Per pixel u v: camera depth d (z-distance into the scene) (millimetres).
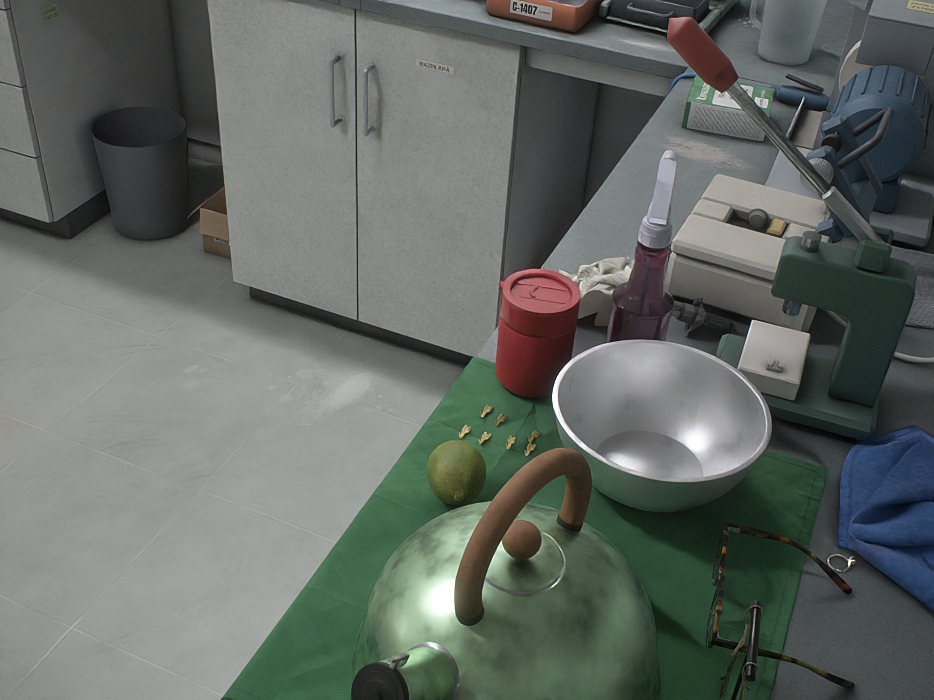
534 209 2502
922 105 1435
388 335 2737
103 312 2777
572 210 2837
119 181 2930
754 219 1339
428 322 2570
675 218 1517
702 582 994
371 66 2234
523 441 1132
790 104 1840
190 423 2463
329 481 2340
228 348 2687
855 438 1151
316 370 2638
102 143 2870
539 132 2361
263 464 2371
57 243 3018
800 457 1138
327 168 2442
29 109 2746
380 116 2307
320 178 2466
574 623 802
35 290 2837
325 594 957
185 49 3201
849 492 1091
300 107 2380
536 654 785
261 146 2486
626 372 1149
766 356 1180
